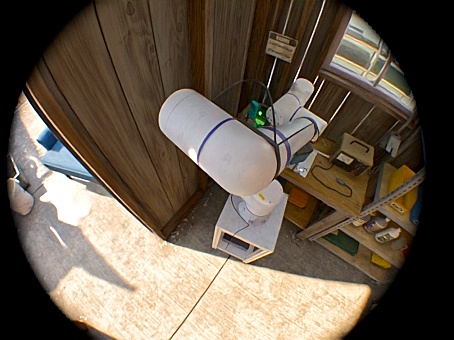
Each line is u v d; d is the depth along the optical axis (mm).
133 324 1341
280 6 995
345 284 1569
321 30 992
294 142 487
